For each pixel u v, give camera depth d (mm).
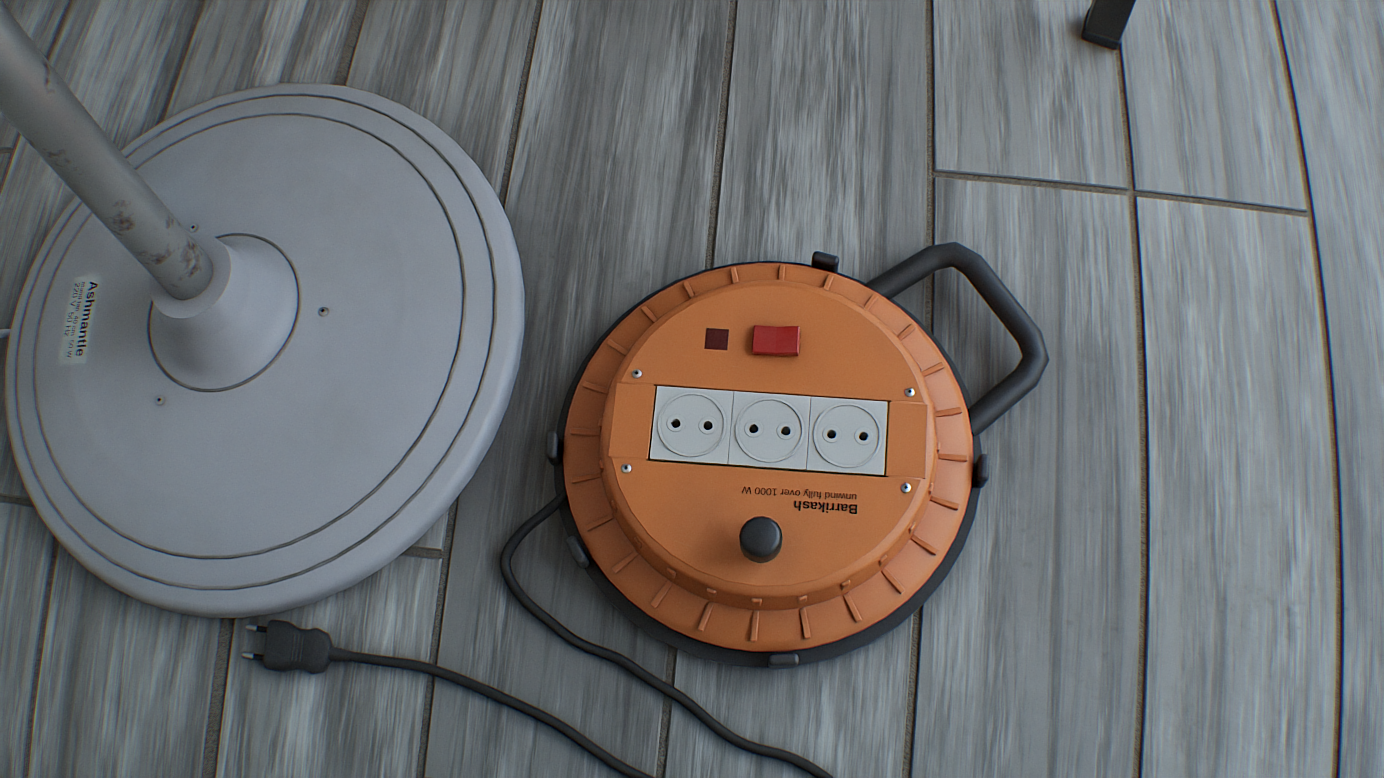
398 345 809
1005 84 905
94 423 801
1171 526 786
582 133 905
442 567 803
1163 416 812
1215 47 912
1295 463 796
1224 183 870
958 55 915
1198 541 782
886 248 863
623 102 913
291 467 784
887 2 935
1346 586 764
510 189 892
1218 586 771
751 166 889
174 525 779
